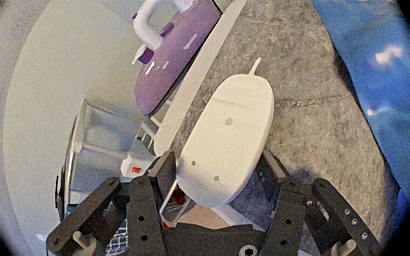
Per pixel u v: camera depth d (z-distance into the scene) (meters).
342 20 0.074
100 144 0.800
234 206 0.107
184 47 0.228
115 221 0.054
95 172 0.807
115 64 0.726
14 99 0.277
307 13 0.112
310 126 0.090
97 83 0.682
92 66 0.625
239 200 0.106
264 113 0.088
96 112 0.729
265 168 0.082
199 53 0.225
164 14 0.497
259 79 0.102
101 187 0.058
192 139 0.115
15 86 0.267
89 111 0.692
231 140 0.095
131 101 0.889
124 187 0.067
